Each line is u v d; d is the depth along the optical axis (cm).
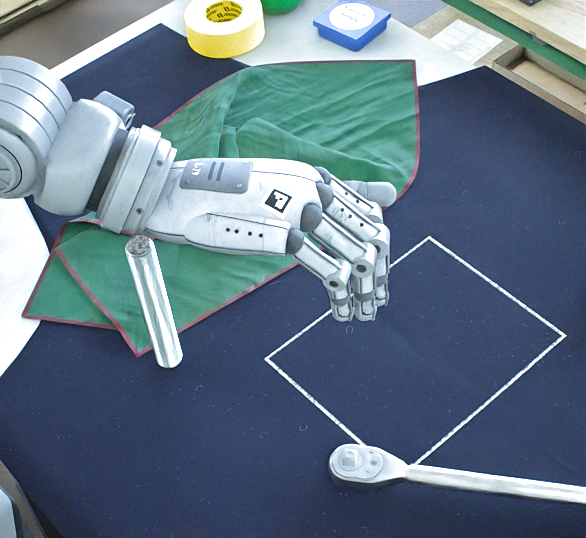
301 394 88.5
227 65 117.2
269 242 61.4
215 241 62.1
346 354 90.8
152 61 118.7
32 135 59.9
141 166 61.6
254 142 106.1
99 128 62.2
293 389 88.8
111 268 98.6
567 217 99.0
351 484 81.4
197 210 62.3
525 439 84.0
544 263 95.6
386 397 87.6
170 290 95.9
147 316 85.9
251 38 117.7
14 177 60.8
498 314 92.3
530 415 85.4
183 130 110.4
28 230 103.2
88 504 83.1
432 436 84.9
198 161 64.8
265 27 121.4
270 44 119.2
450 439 84.6
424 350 90.4
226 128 107.0
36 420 88.6
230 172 63.8
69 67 119.4
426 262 96.7
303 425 86.5
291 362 90.6
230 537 80.4
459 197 101.7
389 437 85.2
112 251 99.9
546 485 79.1
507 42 196.3
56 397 90.0
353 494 82.1
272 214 62.2
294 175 64.0
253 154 105.6
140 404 89.0
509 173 103.3
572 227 98.2
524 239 97.6
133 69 118.1
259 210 62.3
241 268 97.7
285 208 62.3
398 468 81.3
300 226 62.8
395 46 117.4
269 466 84.2
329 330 92.5
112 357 92.3
